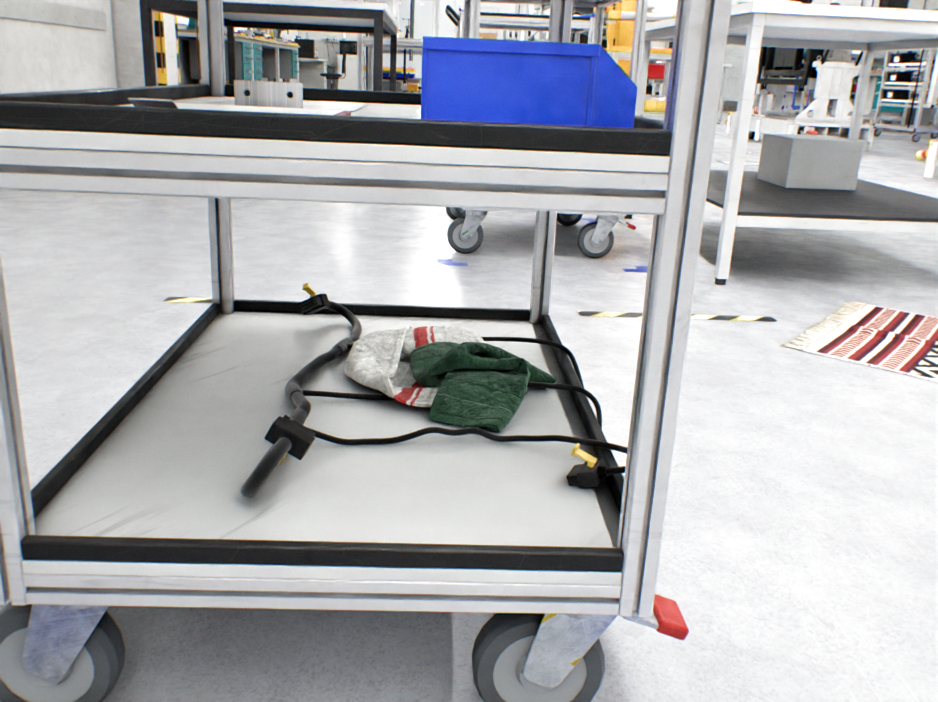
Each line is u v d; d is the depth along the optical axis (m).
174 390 1.047
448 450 0.915
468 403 0.990
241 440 0.916
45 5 6.499
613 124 0.653
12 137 0.580
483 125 0.588
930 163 6.014
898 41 3.371
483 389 1.007
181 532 0.733
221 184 0.595
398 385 1.085
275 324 1.331
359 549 0.688
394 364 1.107
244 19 5.470
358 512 0.779
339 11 4.012
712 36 0.574
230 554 0.685
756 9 2.358
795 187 3.206
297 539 0.730
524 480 0.855
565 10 1.250
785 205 2.722
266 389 1.063
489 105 0.648
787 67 9.155
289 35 17.282
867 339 2.093
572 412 1.034
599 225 2.873
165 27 8.039
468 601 0.706
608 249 2.905
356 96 1.295
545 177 0.600
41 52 6.500
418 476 0.853
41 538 0.681
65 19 6.855
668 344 0.651
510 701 0.793
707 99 0.587
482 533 0.753
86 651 0.762
